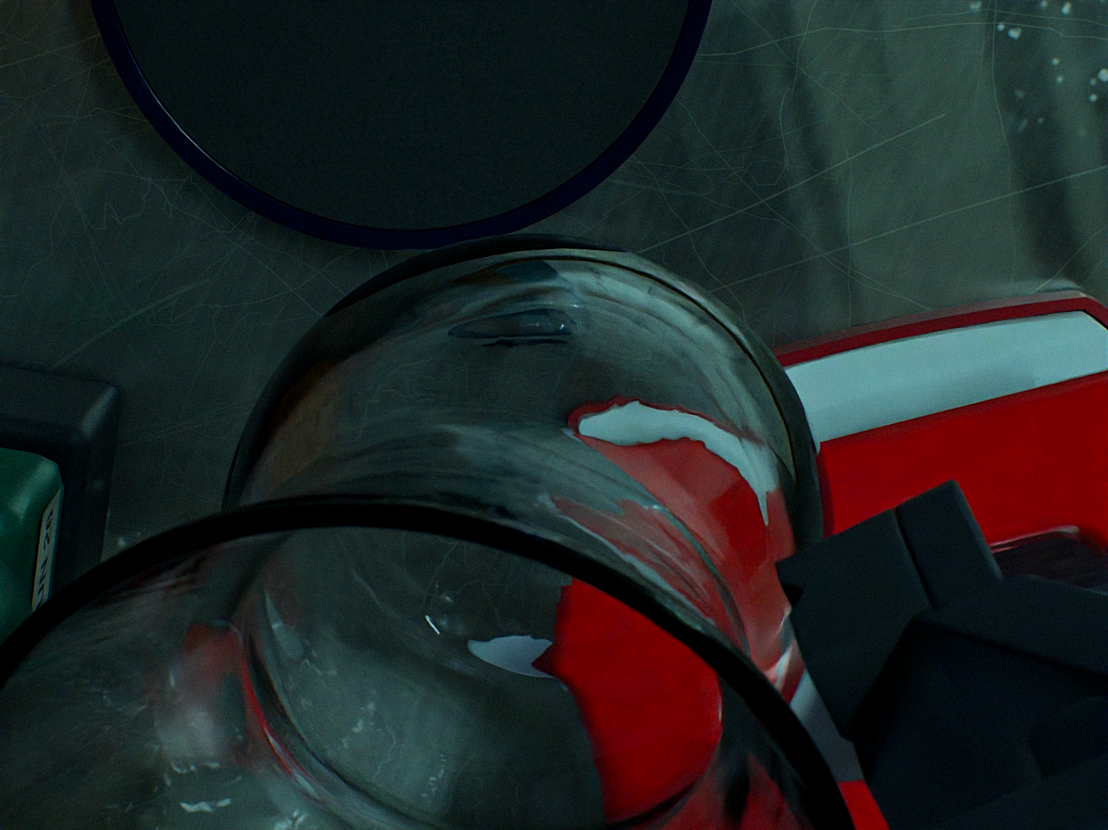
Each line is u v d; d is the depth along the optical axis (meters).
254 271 0.345
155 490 0.356
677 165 0.341
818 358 0.346
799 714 0.357
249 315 0.347
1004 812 0.102
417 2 0.325
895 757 0.140
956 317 0.343
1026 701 0.129
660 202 0.343
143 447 0.354
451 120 0.330
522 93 0.329
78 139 0.338
